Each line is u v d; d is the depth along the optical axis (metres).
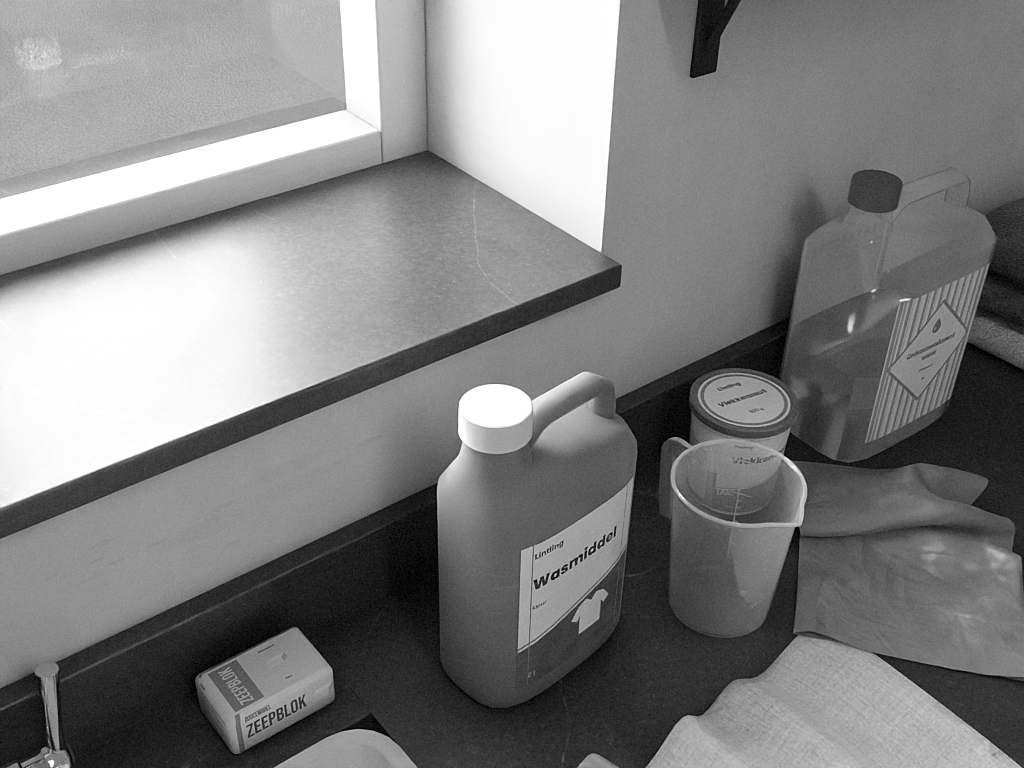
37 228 0.967
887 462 1.192
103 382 0.844
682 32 0.954
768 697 0.909
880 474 1.116
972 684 0.959
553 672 0.930
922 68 1.199
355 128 1.138
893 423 1.178
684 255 1.097
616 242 1.027
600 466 0.855
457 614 0.887
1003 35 1.267
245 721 0.871
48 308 0.923
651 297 1.096
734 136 1.060
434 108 1.150
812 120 1.123
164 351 0.878
